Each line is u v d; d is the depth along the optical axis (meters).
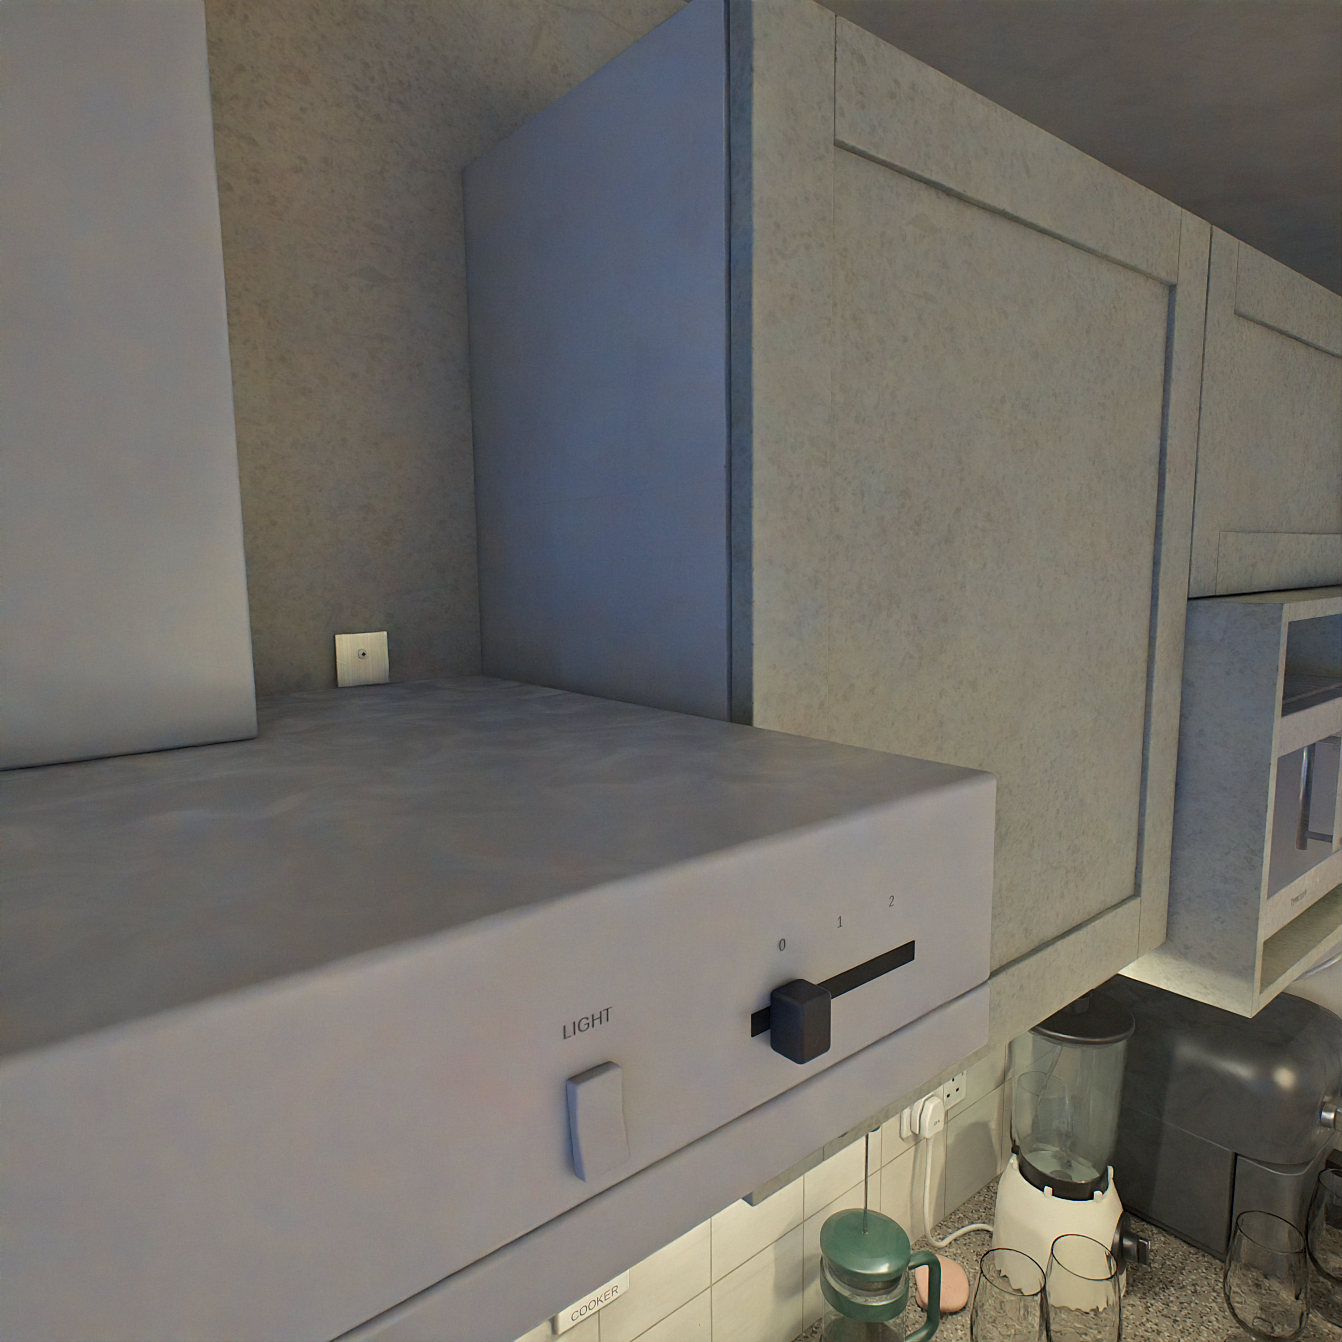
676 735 0.476
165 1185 0.190
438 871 0.272
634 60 0.536
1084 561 0.756
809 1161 0.585
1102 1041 1.082
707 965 0.286
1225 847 0.876
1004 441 0.662
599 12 0.770
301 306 0.641
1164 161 1.175
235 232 0.610
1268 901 0.962
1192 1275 1.194
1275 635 0.827
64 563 0.418
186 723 0.457
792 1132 0.321
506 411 0.687
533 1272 0.254
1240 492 0.957
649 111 0.530
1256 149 1.143
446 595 0.731
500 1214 0.245
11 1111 0.172
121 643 0.436
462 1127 0.235
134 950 0.219
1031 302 0.668
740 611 0.513
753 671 0.511
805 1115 0.325
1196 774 0.890
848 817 0.327
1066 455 0.721
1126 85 0.982
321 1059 0.209
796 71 0.488
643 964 0.269
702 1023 0.287
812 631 0.539
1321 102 1.025
